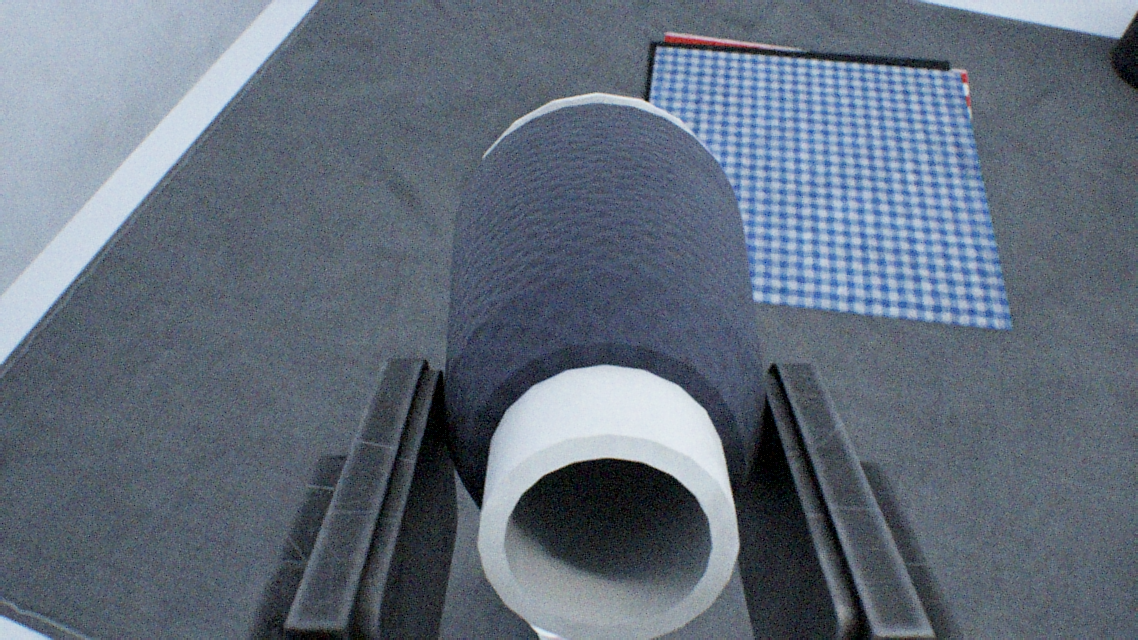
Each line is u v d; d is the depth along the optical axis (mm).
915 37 684
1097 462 458
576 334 78
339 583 66
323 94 653
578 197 105
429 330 518
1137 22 625
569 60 673
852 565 67
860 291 527
